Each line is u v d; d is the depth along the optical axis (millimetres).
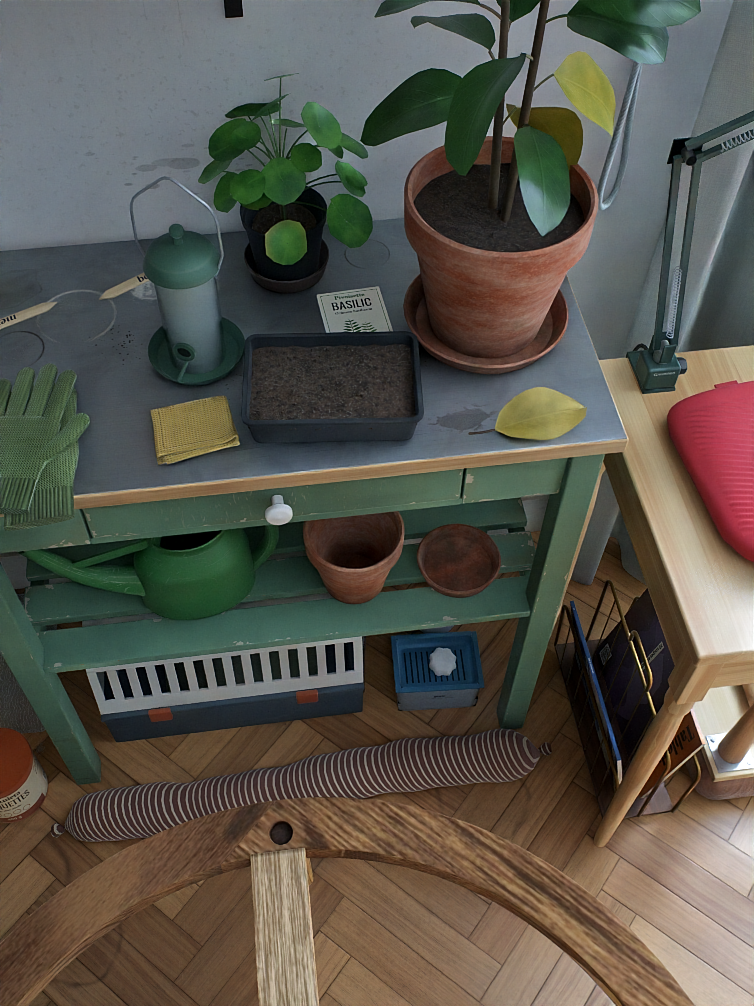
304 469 1130
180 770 1759
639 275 1565
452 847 1297
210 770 1760
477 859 1288
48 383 1176
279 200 1149
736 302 1430
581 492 1258
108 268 1322
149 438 1154
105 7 1132
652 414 1317
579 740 1799
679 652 1234
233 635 1461
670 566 1179
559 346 1247
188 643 1453
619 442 1163
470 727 1811
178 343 1171
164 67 1196
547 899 1260
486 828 1705
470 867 1282
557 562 1381
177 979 1563
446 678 1790
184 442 1136
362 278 1316
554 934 1239
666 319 1423
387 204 1395
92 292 1295
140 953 1584
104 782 1745
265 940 1229
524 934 1606
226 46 1186
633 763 1428
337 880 1652
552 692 1853
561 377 1216
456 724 1814
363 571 1378
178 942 1594
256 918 1244
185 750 1781
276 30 1179
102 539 1214
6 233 1347
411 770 1698
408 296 1262
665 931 1611
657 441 1290
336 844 1298
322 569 1399
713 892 1647
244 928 1607
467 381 1211
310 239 1243
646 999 1195
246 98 1242
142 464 1132
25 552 1319
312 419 1110
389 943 1596
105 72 1191
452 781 1712
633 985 1203
